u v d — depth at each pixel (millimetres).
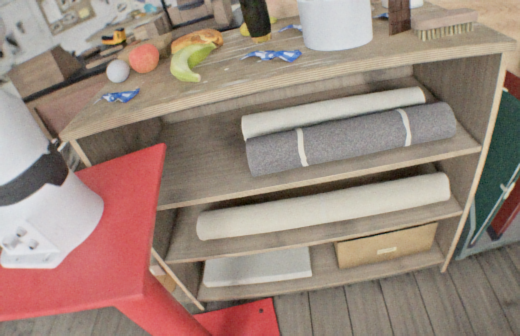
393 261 1047
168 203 773
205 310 1164
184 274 1067
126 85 746
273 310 1093
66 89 1106
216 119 1070
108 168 566
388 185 871
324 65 534
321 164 754
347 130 702
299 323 1040
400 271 1019
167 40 858
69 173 420
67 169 413
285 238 912
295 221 891
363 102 809
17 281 376
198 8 1113
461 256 982
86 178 559
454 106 767
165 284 1191
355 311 1023
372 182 1003
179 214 1102
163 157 557
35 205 360
